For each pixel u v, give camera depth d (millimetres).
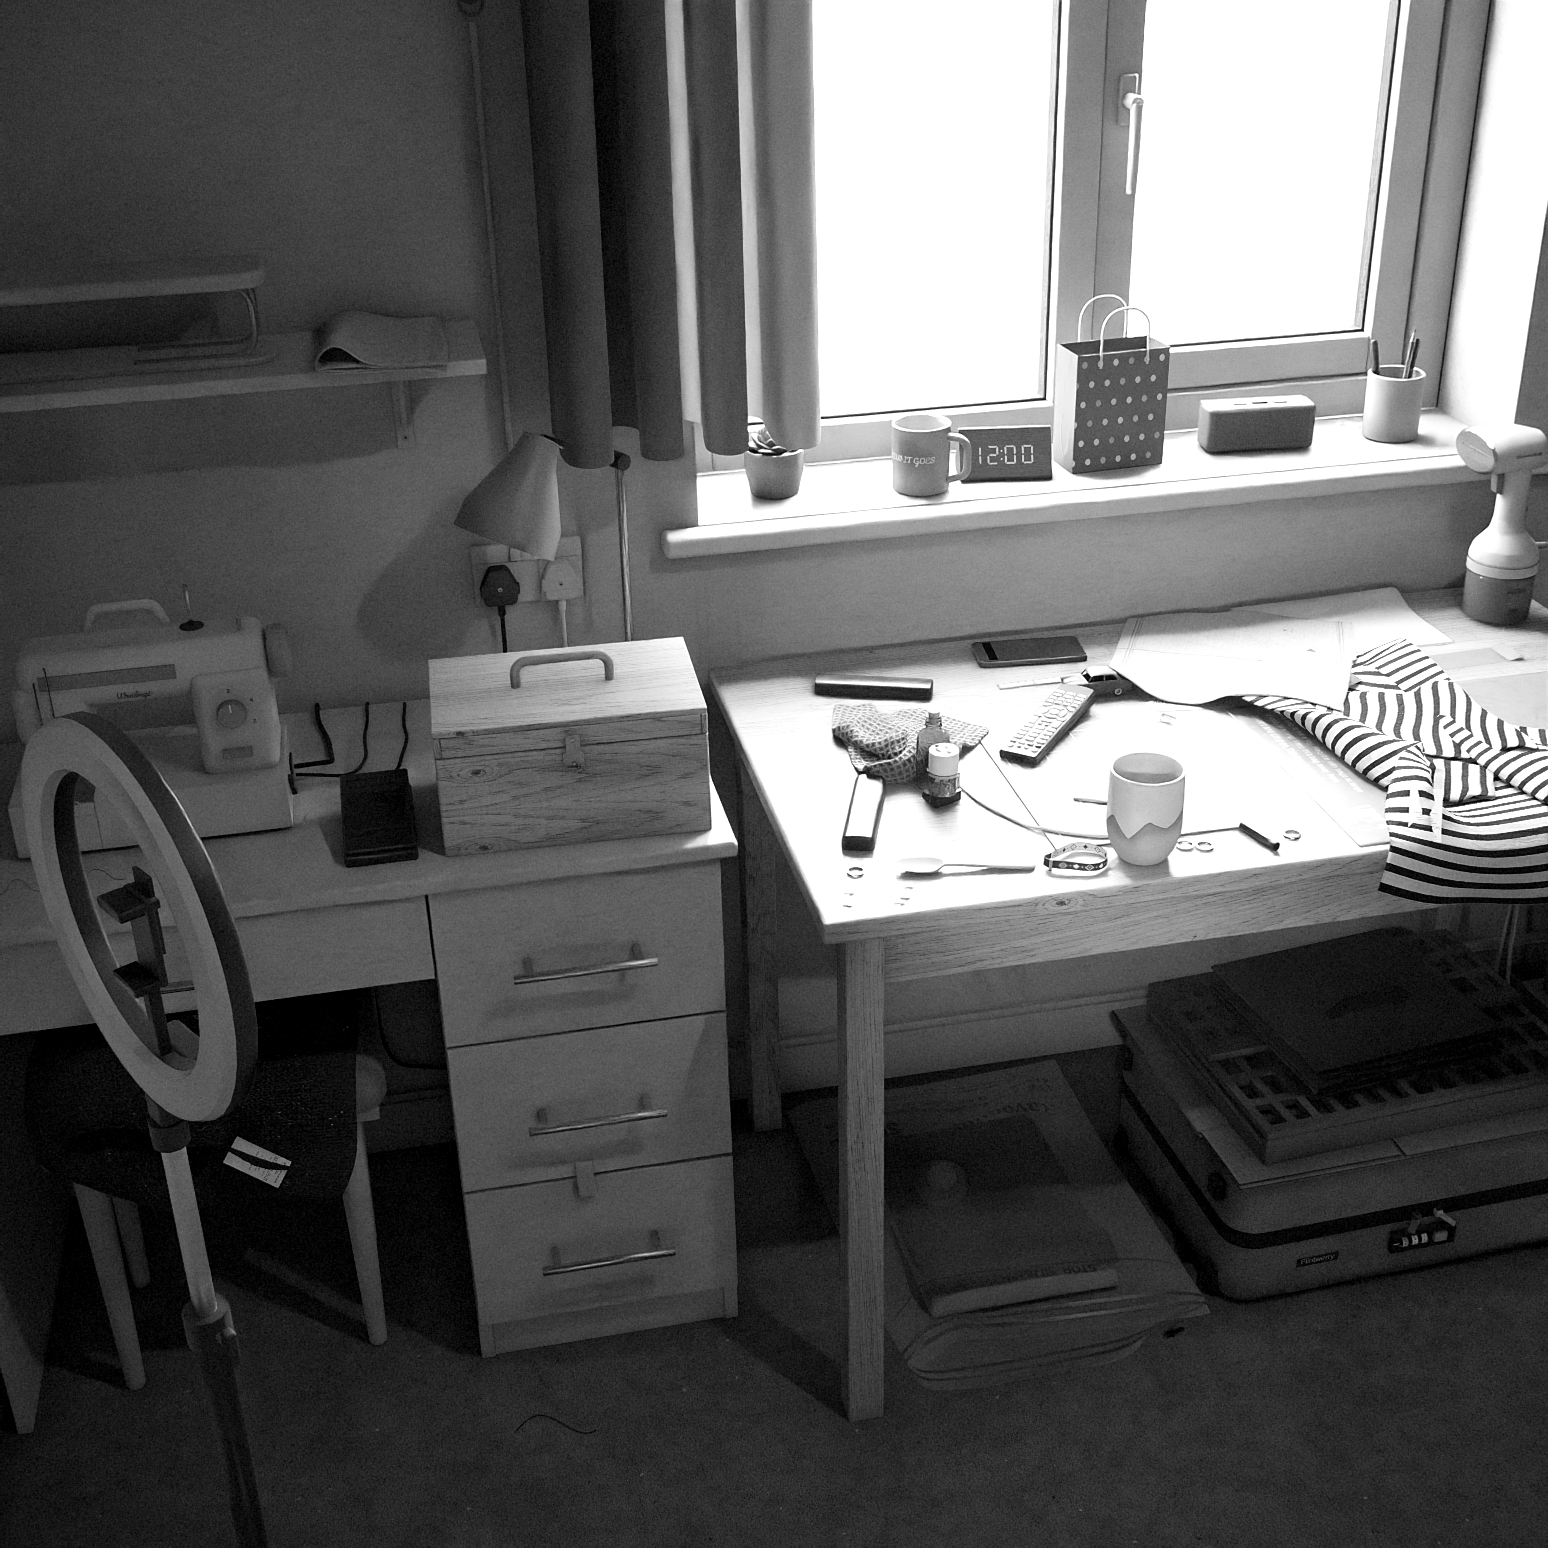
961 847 2237
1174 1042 2754
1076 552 2789
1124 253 2843
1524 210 2754
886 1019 3083
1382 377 2858
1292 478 2766
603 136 2394
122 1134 2261
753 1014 2902
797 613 2743
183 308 2395
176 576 2540
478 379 2507
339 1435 2472
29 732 2245
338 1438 2468
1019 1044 3140
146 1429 2490
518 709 2244
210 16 2259
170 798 1262
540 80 2217
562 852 2271
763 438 2717
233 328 2418
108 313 2380
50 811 1410
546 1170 2449
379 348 2320
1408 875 2198
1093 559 2800
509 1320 2542
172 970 2220
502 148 2389
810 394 2420
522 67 2352
